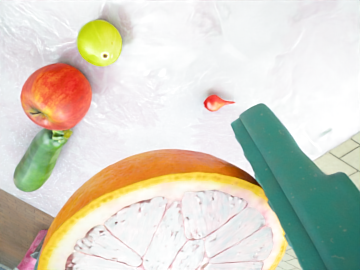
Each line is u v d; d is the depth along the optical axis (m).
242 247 0.081
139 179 0.062
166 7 0.220
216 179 0.066
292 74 0.225
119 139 0.364
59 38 0.276
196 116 0.291
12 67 0.330
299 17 0.194
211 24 0.218
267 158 0.062
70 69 0.275
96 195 0.062
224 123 0.286
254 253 0.083
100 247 0.068
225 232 0.076
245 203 0.072
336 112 0.236
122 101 0.311
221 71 0.244
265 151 0.064
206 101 0.256
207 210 0.070
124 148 0.375
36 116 0.278
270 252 0.085
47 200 0.606
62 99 0.260
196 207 0.069
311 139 0.265
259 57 0.224
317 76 0.220
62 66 0.274
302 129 0.260
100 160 0.417
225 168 0.069
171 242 0.073
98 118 0.346
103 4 0.235
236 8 0.203
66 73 0.269
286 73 0.227
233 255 0.082
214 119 0.286
